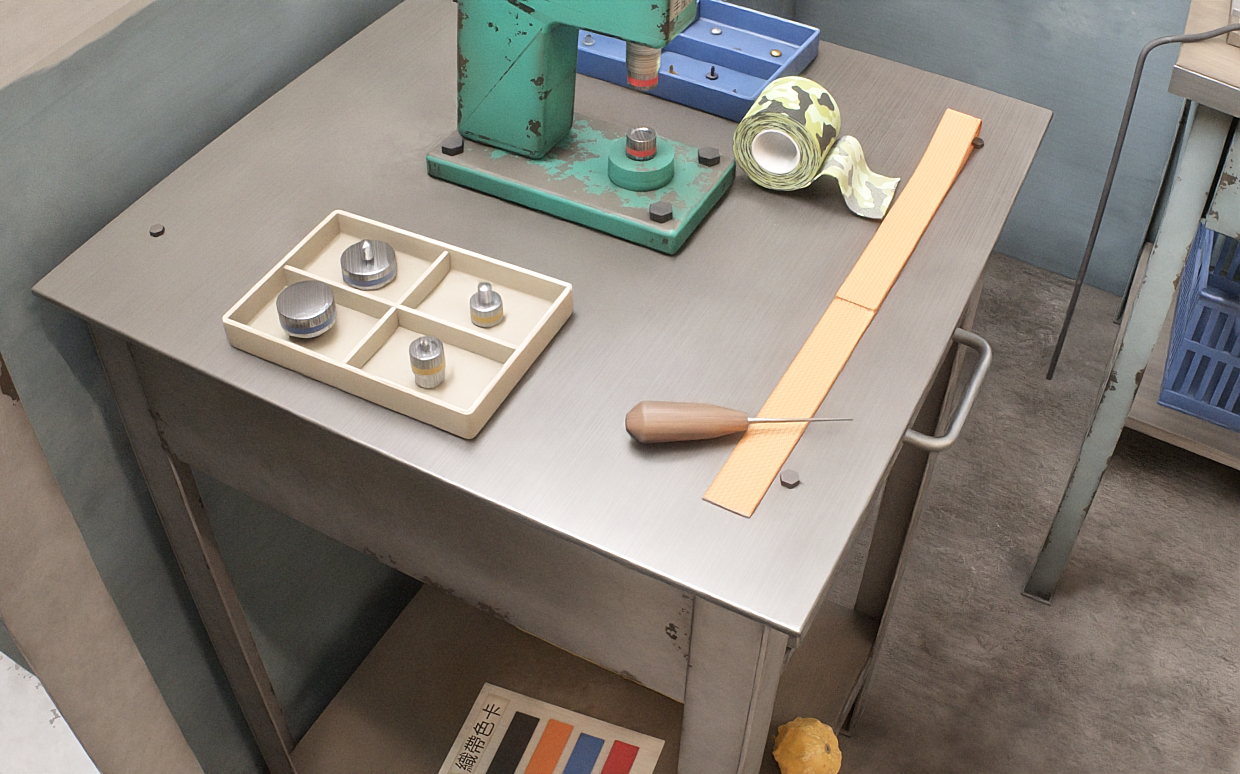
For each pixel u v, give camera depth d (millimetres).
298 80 872
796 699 1217
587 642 676
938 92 865
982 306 1918
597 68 861
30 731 452
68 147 723
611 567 617
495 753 1171
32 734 451
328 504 723
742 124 746
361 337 672
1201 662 1437
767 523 586
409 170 789
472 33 719
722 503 593
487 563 674
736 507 591
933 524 1607
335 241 731
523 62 715
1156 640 1464
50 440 797
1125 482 1655
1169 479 1658
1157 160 1759
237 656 978
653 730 1193
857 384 652
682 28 672
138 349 725
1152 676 1426
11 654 819
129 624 942
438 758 1168
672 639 632
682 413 609
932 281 713
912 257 728
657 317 688
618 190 742
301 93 859
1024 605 1511
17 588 314
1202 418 1530
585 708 1211
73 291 706
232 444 738
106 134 750
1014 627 1487
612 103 845
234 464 754
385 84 866
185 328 682
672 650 639
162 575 964
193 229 747
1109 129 1771
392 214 755
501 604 696
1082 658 1450
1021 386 1791
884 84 870
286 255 696
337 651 1286
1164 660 1442
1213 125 1016
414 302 685
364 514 708
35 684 468
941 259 728
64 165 725
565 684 1231
